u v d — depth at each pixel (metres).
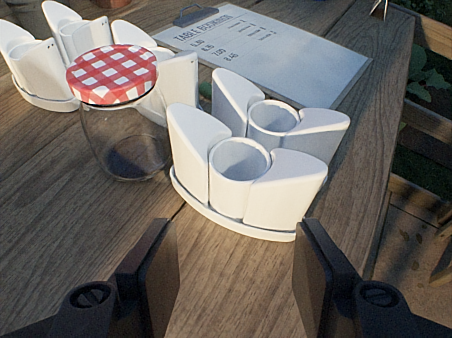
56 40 0.300
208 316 0.188
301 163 0.172
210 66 0.364
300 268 0.095
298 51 0.413
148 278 0.069
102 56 0.190
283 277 0.210
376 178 0.279
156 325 0.075
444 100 2.040
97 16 0.448
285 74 0.368
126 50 0.197
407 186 1.245
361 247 0.231
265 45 0.413
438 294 1.031
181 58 0.227
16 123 0.278
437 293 1.033
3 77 0.328
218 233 0.226
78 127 0.281
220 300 0.195
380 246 1.144
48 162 0.251
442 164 1.570
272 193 0.176
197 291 0.198
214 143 0.200
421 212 1.271
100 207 0.229
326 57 0.412
